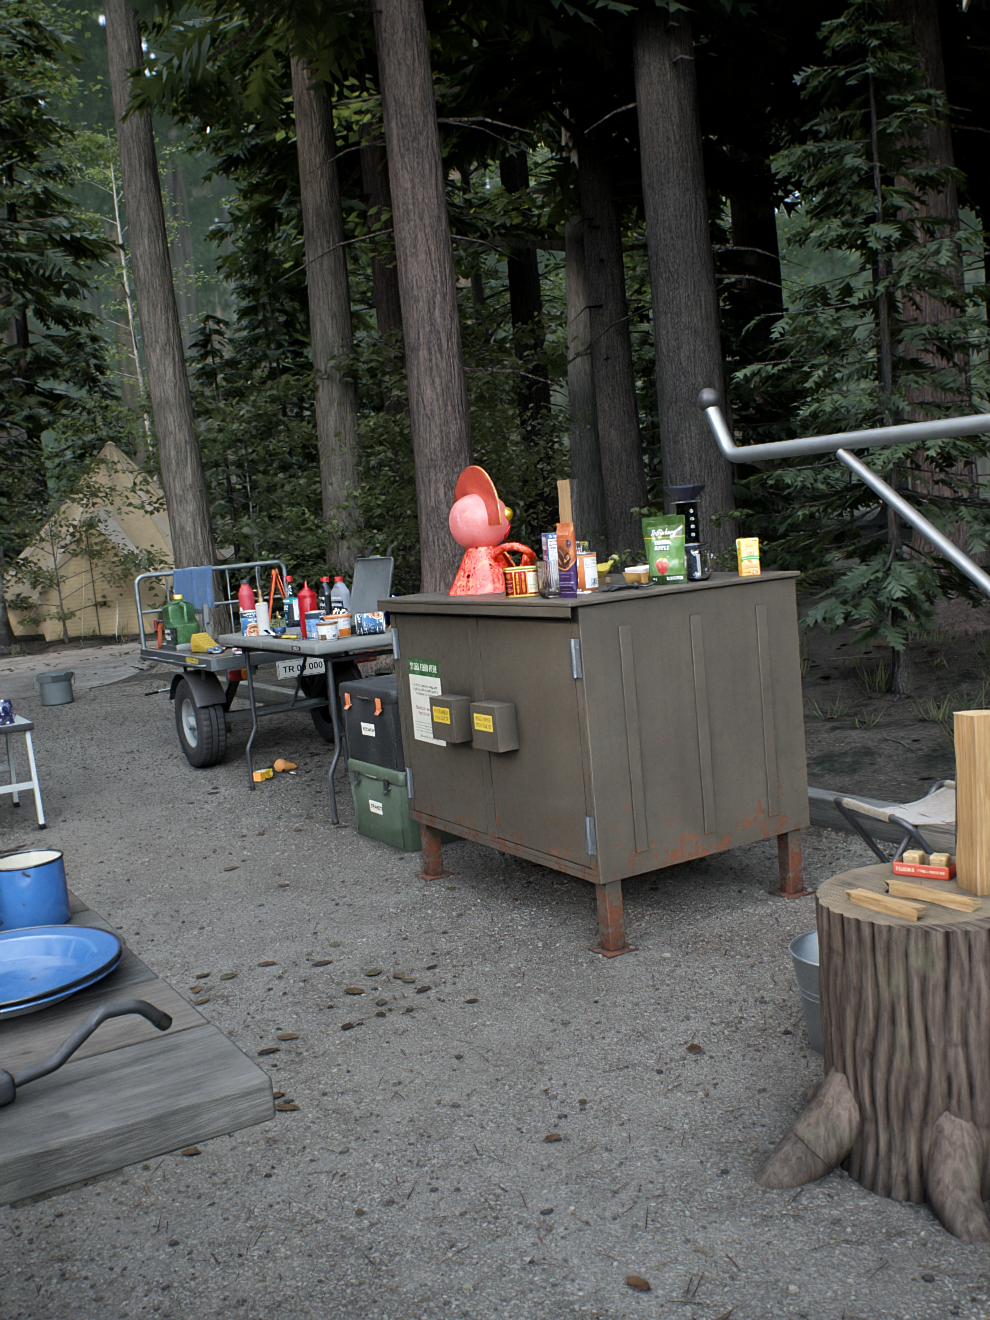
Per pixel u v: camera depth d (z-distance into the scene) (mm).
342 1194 2216
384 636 5055
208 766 6703
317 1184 2258
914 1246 1896
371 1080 2676
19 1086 978
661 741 3342
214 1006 3191
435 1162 2301
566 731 3307
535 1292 1878
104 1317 1901
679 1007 2916
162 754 7235
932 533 669
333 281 12672
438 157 9658
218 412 13671
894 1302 1767
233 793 5915
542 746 3421
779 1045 2653
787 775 3588
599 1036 2797
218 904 4103
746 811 3513
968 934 1943
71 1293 1972
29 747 5493
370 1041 2885
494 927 3621
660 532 3471
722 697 3444
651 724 3321
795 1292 1815
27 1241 2137
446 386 9781
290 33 11865
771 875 3866
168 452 12261
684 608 3357
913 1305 1755
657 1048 2705
